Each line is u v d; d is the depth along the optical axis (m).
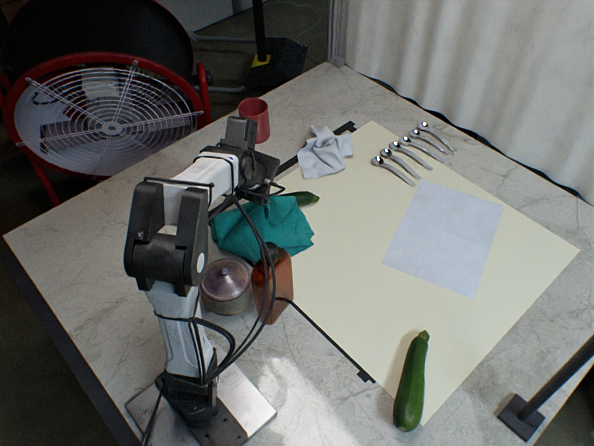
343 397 0.906
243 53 3.003
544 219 1.174
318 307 1.026
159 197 0.627
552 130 1.188
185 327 0.686
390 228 1.160
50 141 1.848
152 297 0.651
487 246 1.120
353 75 1.564
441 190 1.236
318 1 3.417
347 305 1.028
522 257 1.102
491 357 0.953
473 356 0.953
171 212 0.647
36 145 1.818
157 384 0.902
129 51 1.569
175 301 0.647
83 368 0.951
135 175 1.285
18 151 2.250
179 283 0.617
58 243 1.144
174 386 0.784
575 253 1.108
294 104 1.471
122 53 1.514
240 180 0.823
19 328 1.824
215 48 3.043
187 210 0.606
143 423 0.867
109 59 1.506
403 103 1.469
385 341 0.975
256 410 0.879
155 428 0.861
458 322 1.000
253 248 1.074
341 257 1.107
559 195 1.223
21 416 1.618
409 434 0.863
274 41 2.845
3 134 2.198
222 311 0.966
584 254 1.107
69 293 1.056
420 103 1.452
